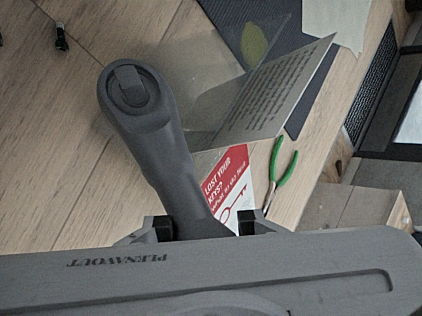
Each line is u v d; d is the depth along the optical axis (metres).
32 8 0.285
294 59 0.267
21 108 0.298
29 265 0.128
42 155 0.319
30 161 0.314
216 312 0.098
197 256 0.138
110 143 0.362
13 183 0.309
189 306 0.095
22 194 0.316
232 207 0.452
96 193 0.366
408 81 2.469
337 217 1.925
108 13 0.327
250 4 0.441
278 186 0.584
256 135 0.245
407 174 2.231
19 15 0.280
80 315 0.113
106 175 0.368
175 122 0.180
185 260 0.136
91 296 0.117
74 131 0.334
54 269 0.127
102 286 0.121
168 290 0.121
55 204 0.339
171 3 0.369
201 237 0.179
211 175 0.362
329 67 0.604
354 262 0.140
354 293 0.128
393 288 0.127
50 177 0.329
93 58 0.328
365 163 2.421
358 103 2.344
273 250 0.144
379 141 2.433
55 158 0.328
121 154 0.374
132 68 0.162
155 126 0.174
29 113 0.303
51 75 0.307
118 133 0.179
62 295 0.116
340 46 0.616
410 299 0.122
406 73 2.500
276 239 0.151
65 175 0.339
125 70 0.161
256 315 0.102
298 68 0.255
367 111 2.469
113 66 0.170
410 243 0.154
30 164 0.314
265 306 0.103
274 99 0.255
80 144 0.341
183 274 0.129
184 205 0.182
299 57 0.263
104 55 0.334
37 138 0.313
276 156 0.556
